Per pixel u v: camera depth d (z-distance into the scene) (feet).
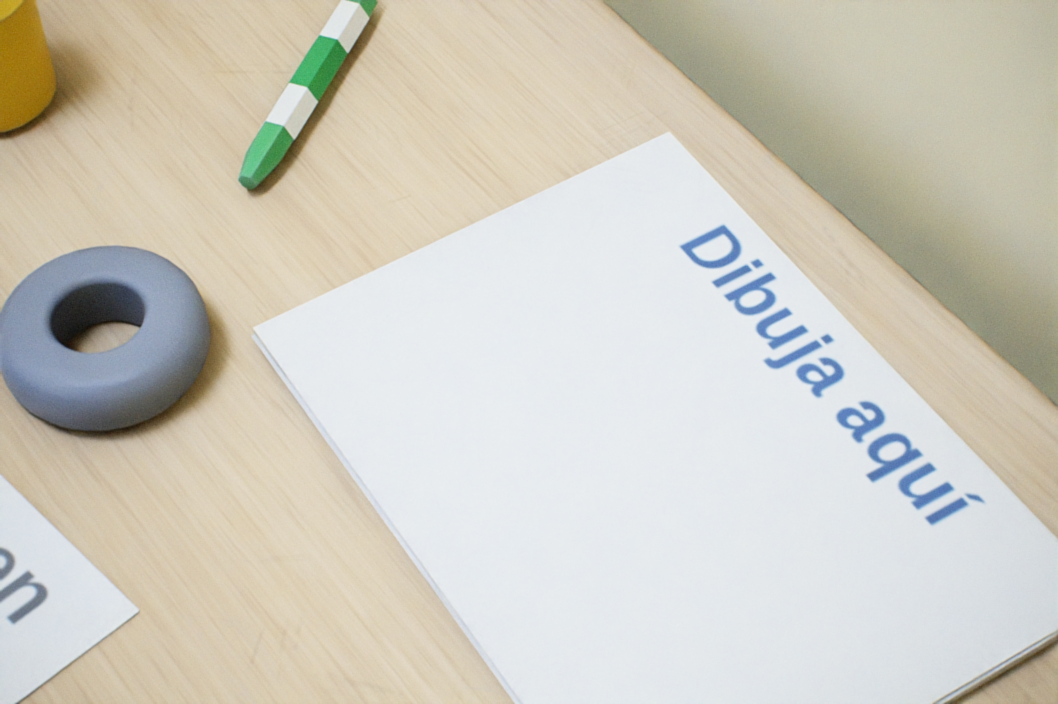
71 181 2.426
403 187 2.406
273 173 2.424
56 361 2.179
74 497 2.166
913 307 2.281
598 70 2.507
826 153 2.522
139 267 2.251
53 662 2.049
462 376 2.217
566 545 2.090
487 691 2.020
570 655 2.017
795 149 2.574
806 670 2.000
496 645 2.025
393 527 2.119
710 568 2.069
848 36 2.371
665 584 2.060
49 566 2.114
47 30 2.574
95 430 2.198
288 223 2.378
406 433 2.176
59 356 2.183
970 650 2.007
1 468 2.191
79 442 2.207
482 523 2.108
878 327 2.266
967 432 2.182
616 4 2.764
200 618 2.077
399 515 2.117
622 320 2.256
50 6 2.599
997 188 2.279
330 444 2.183
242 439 2.203
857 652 2.009
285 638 2.061
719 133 2.441
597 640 2.025
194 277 2.336
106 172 2.433
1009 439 2.175
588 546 2.089
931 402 2.206
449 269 2.304
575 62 2.516
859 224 2.537
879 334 2.261
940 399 2.208
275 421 2.216
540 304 2.272
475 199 2.392
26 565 2.115
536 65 2.515
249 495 2.162
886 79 2.351
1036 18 2.095
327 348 2.245
